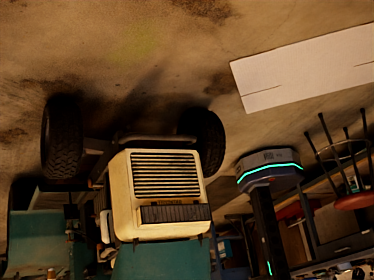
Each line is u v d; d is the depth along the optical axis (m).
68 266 3.155
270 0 1.863
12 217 2.823
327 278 3.079
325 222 4.609
